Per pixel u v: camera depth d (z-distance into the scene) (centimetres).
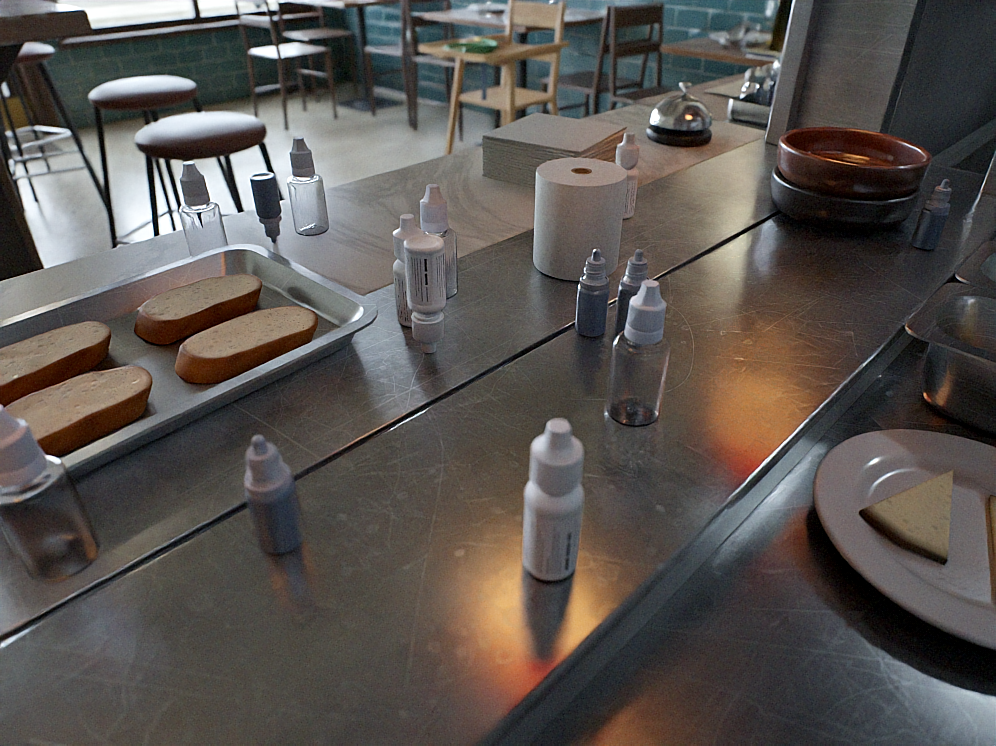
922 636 33.3
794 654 32.5
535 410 41.2
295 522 31.5
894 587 33.8
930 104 93.9
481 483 36.0
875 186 61.5
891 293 54.2
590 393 42.7
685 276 56.5
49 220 325.9
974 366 44.2
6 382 40.1
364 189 74.0
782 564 37.1
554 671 27.1
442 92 519.0
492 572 31.1
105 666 27.0
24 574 30.8
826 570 36.7
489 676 26.8
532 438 39.0
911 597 33.3
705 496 35.2
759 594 35.4
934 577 35.1
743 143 89.8
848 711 30.1
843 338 48.4
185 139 166.4
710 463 37.3
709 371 44.8
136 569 31.1
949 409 46.9
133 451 37.9
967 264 53.9
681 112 86.5
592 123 78.9
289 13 547.2
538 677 26.8
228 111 506.4
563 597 30.0
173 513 34.0
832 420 46.2
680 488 35.7
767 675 31.6
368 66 471.3
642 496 35.2
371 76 475.2
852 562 35.2
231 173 200.9
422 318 44.5
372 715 25.5
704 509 34.4
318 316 49.9
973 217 68.3
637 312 36.4
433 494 35.3
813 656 32.4
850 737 29.1
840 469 41.1
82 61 452.7
